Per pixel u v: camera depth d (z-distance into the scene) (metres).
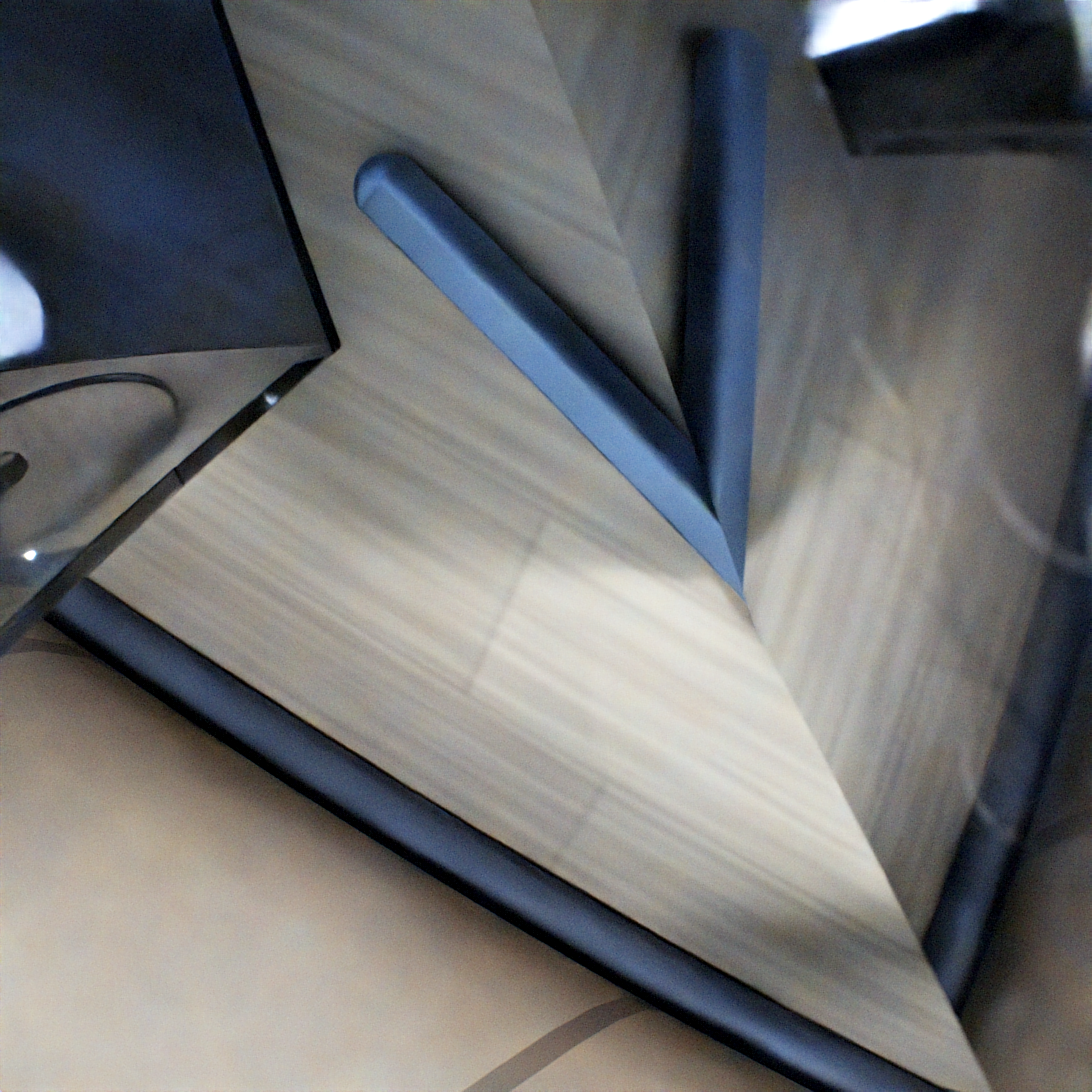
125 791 0.195
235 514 0.216
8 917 0.179
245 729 0.232
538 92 0.152
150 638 0.236
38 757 0.193
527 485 0.187
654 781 0.210
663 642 0.192
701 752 0.202
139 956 0.179
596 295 0.165
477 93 0.155
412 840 0.228
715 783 0.204
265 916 0.188
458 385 0.182
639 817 0.216
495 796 0.228
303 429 0.199
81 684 0.210
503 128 0.157
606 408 0.164
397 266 0.175
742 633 0.185
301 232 0.178
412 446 0.192
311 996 0.182
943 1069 0.222
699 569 0.182
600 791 0.216
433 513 0.197
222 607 0.231
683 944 0.231
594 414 0.165
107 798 0.193
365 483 0.200
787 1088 0.207
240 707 0.233
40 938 0.178
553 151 0.156
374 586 0.211
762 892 0.214
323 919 0.192
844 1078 0.219
